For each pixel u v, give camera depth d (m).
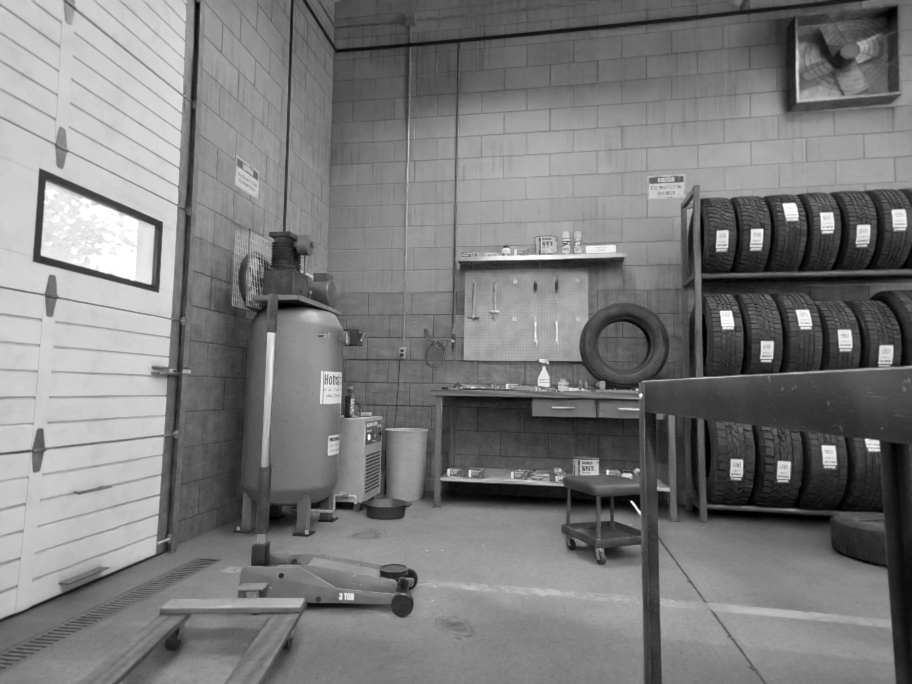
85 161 2.564
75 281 2.507
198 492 3.458
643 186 4.963
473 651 1.979
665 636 2.139
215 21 3.642
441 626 2.180
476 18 5.356
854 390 0.547
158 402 3.021
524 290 5.035
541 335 4.998
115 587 2.572
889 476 1.185
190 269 3.231
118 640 2.045
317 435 3.565
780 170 4.788
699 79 4.964
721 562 3.097
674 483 4.080
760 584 2.758
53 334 2.399
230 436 3.791
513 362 5.019
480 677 1.804
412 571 2.561
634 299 4.893
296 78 4.766
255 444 3.514
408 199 5.315
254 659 1.643
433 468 5.056
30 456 2.302
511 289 5.056
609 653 1.988
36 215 2.324
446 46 5.382
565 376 4.933
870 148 4.689
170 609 1.960
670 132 4.966
